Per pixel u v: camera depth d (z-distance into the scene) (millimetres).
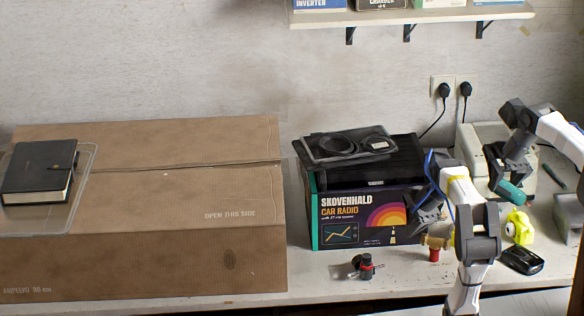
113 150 2739
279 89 3018
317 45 2947
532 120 2379
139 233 2416
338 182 2587
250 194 2537
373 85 3038
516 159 2496
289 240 2744
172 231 2419
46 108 2986
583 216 2694
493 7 2714
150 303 2520
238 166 2668
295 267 2639
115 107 3004
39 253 2433
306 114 3075
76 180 2610
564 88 3102
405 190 2385
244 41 2919
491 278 2582
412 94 3068
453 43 2981
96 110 3004
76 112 3002
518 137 2453
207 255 2466
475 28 2959
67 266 2461
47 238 2409
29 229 2419
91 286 2501
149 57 2922
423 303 3535
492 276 2589
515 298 2485
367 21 2654
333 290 2553
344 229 2666
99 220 2450
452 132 3157
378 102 3073
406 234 2438
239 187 2568
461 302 2192
